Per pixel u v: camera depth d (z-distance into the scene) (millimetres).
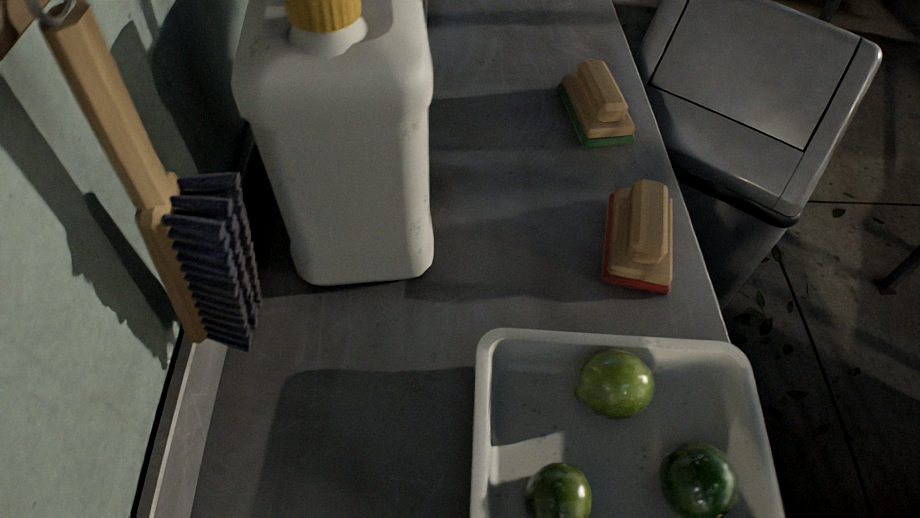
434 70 686
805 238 1615
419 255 468
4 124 222
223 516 379
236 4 503
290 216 413
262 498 387
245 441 411
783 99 804
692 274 510
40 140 247
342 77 318
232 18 495
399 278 490
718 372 434
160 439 351
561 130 624
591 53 715
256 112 327
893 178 1784
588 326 475
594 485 393
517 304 487
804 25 779
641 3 2391
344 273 472
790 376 1348
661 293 491
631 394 387
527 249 523
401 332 469
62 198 266
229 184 288
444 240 528
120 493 314
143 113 345
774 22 796
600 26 754
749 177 838
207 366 414
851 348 1395
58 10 194
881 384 1333
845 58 761
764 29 803
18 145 232
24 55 232
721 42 831
